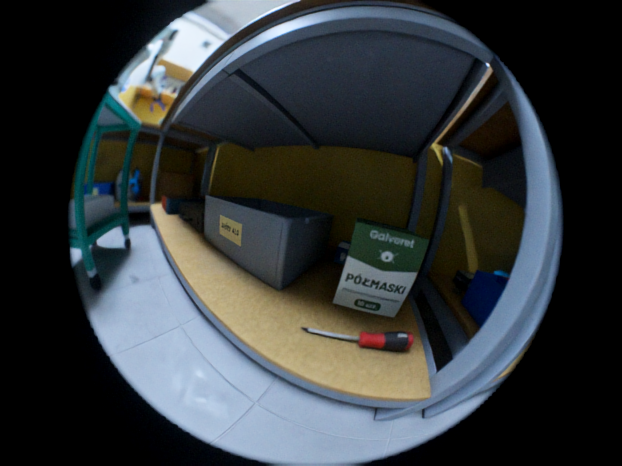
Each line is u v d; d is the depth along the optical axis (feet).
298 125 1.437
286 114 1.188
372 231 0.781
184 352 0.483
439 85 0.344
